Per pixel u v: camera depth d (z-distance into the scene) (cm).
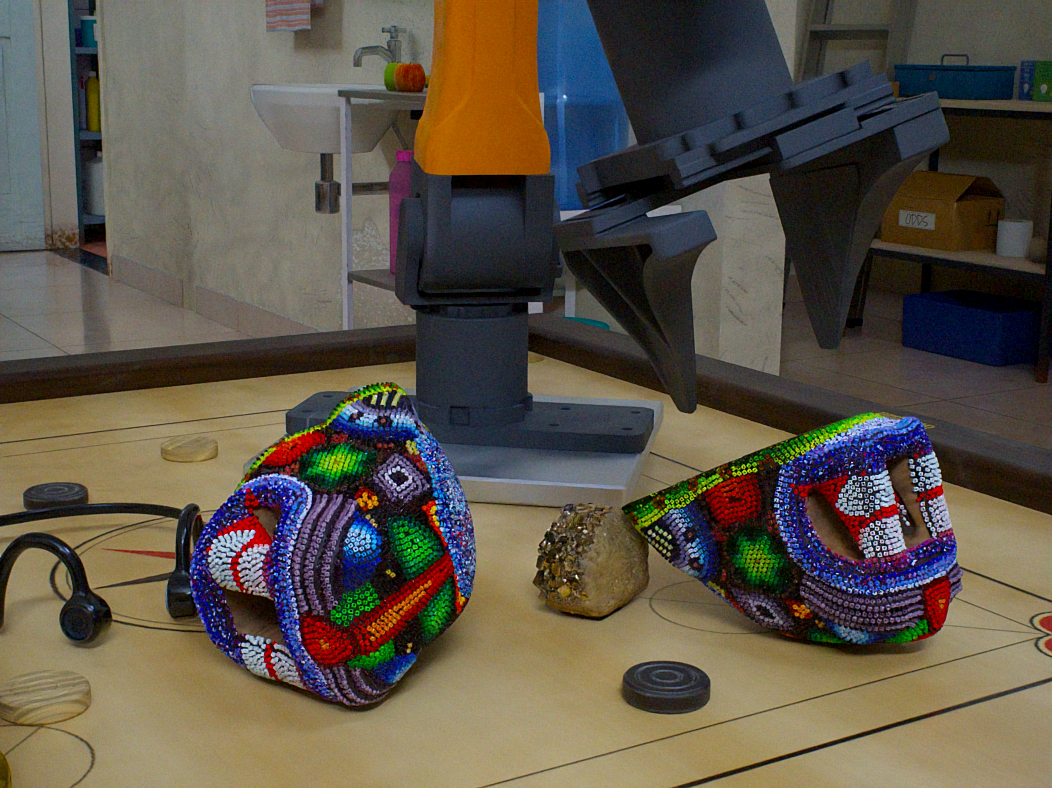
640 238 49.4
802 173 57.5
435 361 84.4
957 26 500.4
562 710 53.8
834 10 547.0
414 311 396.3
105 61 592.2
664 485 81.9
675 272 51.7
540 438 83.5
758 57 51.7
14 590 64.9
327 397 91.4
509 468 79.6
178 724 52.3
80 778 48.3
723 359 293.4
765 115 51.0
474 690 55.4
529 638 60.3
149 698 54.3
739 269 291.5
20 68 670.0
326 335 113.0
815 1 536.0
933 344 476.1
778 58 52.5
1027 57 478.1
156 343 477.5
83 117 744.2
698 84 51.3
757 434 93.1
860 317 520.2
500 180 81.8
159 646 59.1
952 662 58.5
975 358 462.5
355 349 111.0
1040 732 52.5
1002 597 65.6
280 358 108.1
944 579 58.1
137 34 557.8
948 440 84.3
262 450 88.0
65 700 52.3
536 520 75.5
